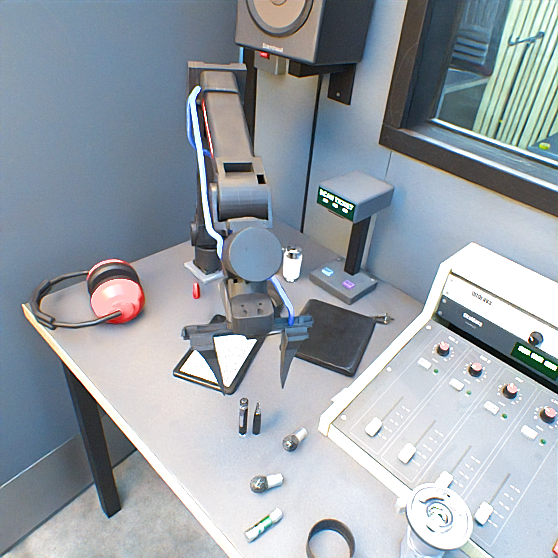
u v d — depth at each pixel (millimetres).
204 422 747
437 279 824
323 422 740
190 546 1324
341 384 840
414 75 881
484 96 3751
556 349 730
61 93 852
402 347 819
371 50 921
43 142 864
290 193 1229
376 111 964
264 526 619
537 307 741
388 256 1085
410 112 949
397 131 937
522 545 606
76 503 1384
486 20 3386
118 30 884
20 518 1234
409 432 716
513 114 3656
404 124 939
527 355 767
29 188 880
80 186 961
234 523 629
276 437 740
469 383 765
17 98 798
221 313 954
